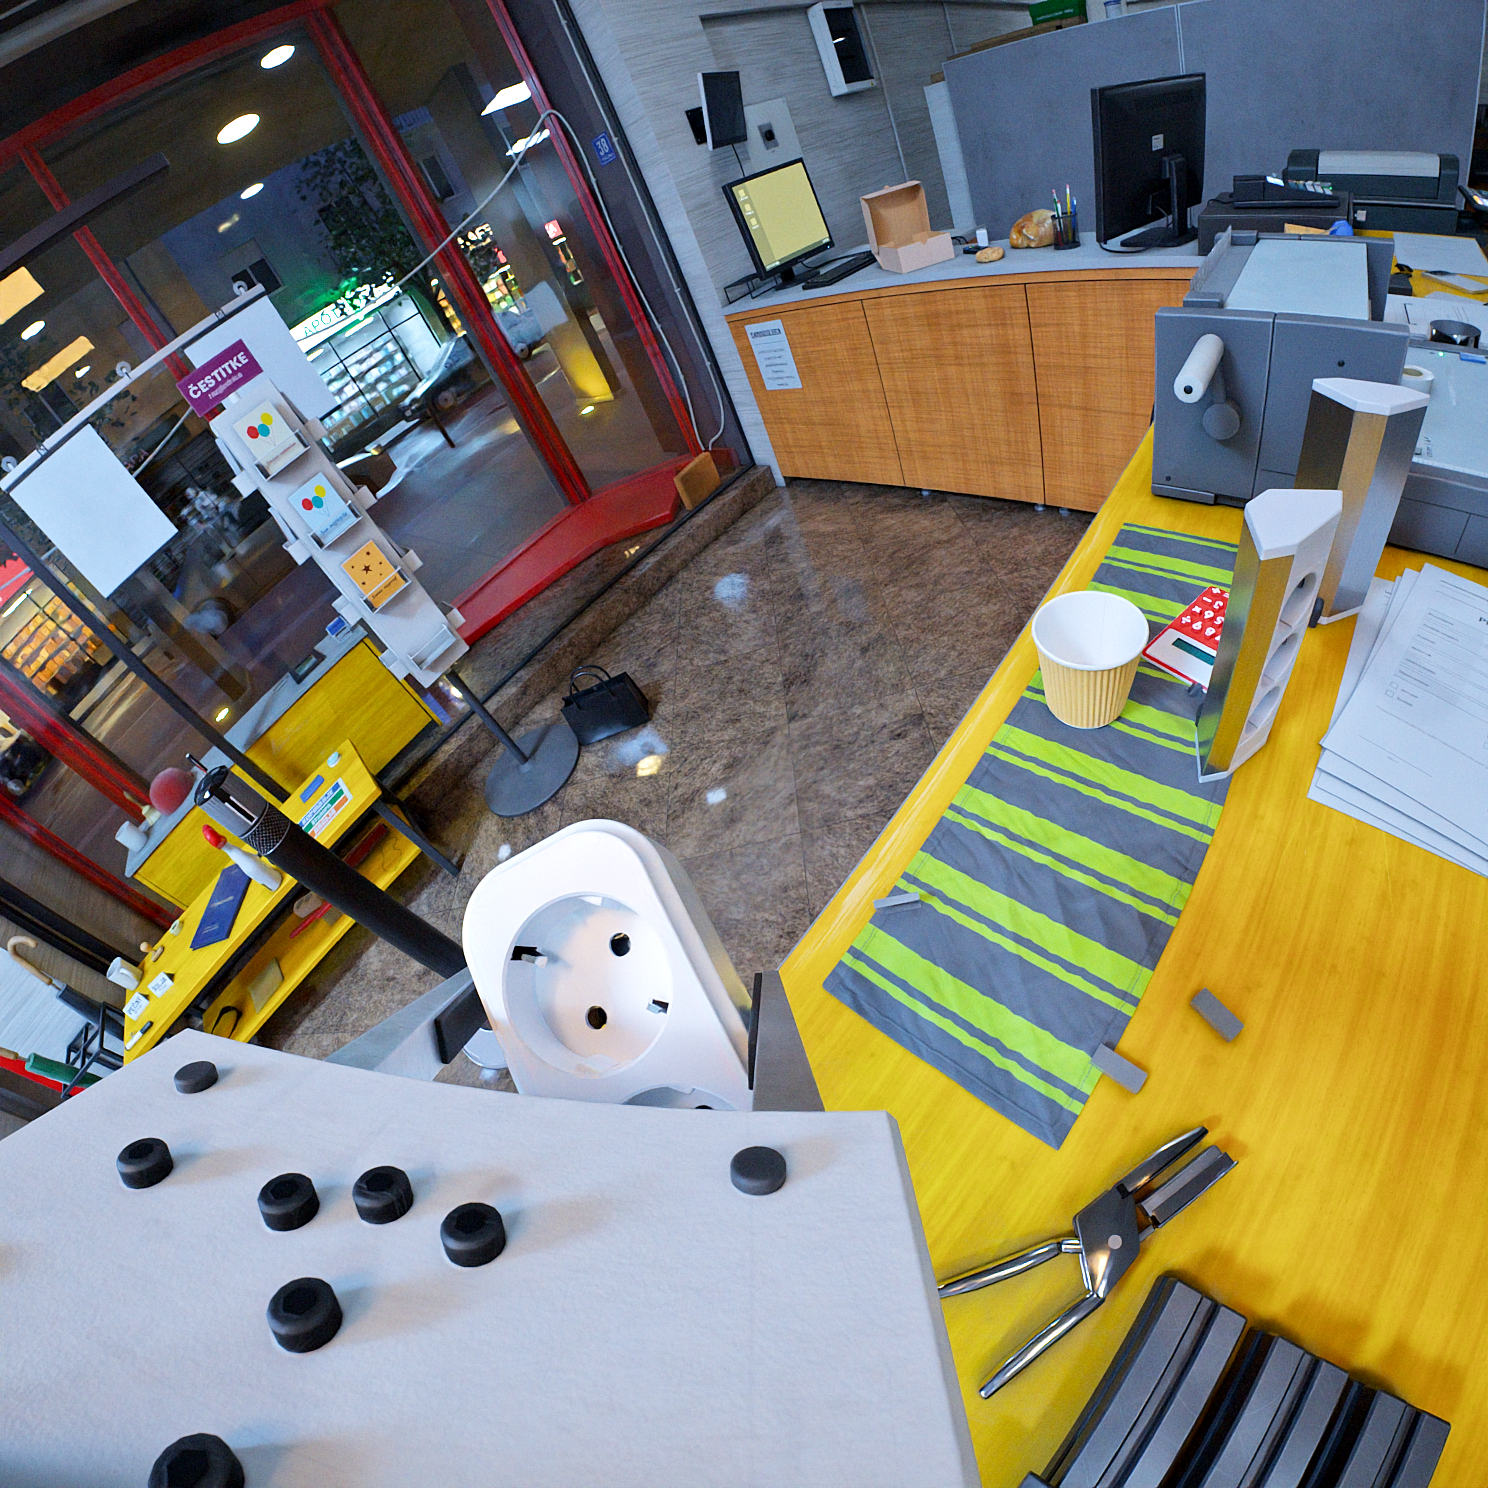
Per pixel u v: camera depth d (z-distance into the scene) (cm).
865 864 47.2
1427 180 84.2
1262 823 36.2
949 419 206.4
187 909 171.0
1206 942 33.4
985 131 240.6
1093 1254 24.3
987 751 49.4
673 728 207.9
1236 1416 16.0
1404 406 28.8
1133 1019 32.6
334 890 111.9
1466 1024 22.8
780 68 210.3
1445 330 51.4
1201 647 46.2
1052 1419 21.0
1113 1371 20.6
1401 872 29.6
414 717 236.5
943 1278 27.6
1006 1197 29.2
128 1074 6.3
